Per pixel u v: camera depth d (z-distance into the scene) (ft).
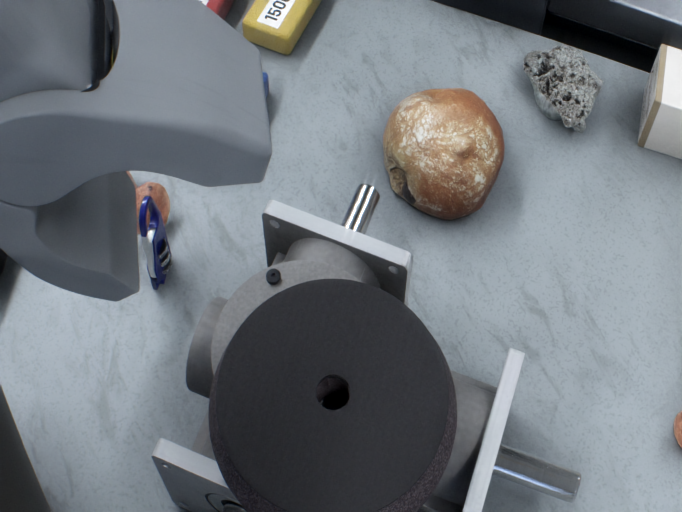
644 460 2.127
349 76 2.500
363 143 2.399
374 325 1.730
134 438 1.892
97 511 1.797
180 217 2.178
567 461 2.086
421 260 2.263
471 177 2.248
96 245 1.202
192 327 2.047
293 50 2.506
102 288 1.226
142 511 1.821
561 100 2.518
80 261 1.160
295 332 1.688
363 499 1.564
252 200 2.244
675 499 2.095
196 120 1.062
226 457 1.561
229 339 1.746
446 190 2.234
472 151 2.242
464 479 1.797
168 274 2.098
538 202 2.423
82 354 1.954
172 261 2.116
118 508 1.811
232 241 2.177
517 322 2.235
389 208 2.317
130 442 1.886
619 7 2.795
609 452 2.119
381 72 2.530
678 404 2.217
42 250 1.097
